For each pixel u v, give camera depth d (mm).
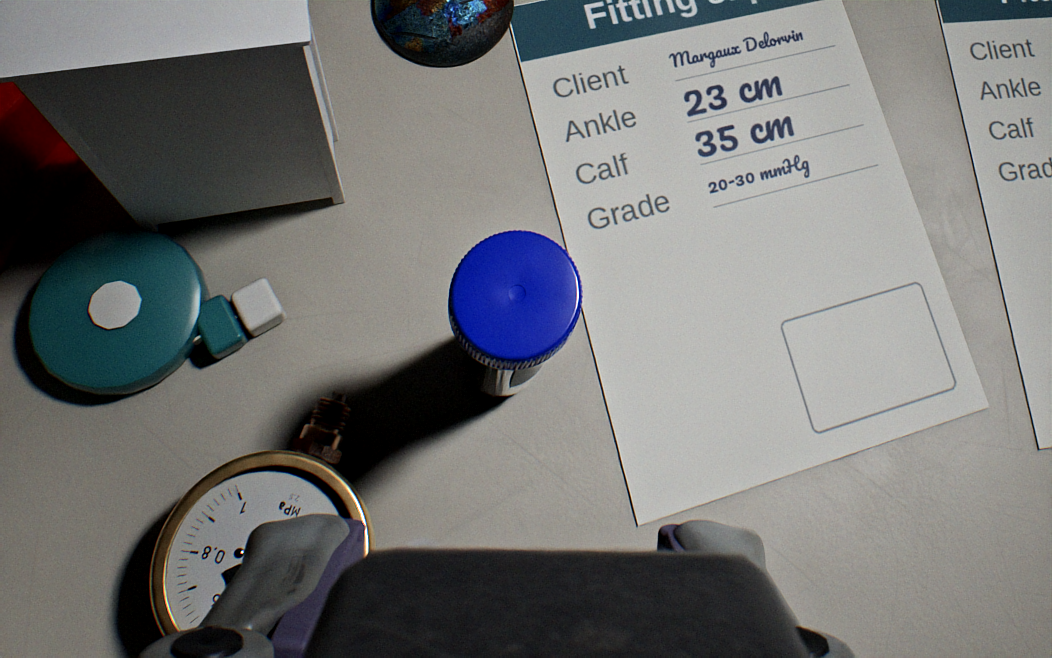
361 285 435
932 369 465
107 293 400
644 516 422
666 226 466
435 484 413
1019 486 455
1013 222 498
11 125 381
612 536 418
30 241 417
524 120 473
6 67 293
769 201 479
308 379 418
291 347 421
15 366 401
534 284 335
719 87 495
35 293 398
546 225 458
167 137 351
